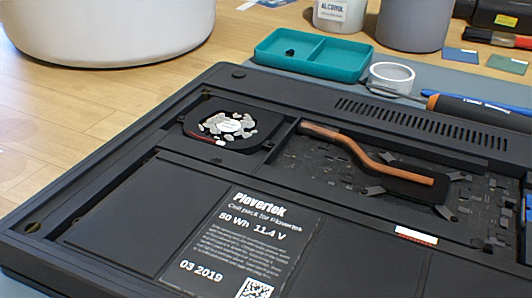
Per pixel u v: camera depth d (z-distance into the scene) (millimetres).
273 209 274
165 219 263
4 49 498
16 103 410
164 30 461
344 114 361
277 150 330
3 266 254
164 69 478
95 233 252
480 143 338
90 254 242
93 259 237
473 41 583
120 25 437
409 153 339
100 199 282
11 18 450
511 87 479
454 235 264
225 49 526
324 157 334
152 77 462
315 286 231
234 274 234
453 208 296
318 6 577
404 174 307
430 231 265
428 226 268
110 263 238
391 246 255
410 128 350
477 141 340
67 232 253
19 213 257
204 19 501
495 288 235
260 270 237
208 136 332
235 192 285
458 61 531
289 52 507
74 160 348
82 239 248
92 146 363
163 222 261
